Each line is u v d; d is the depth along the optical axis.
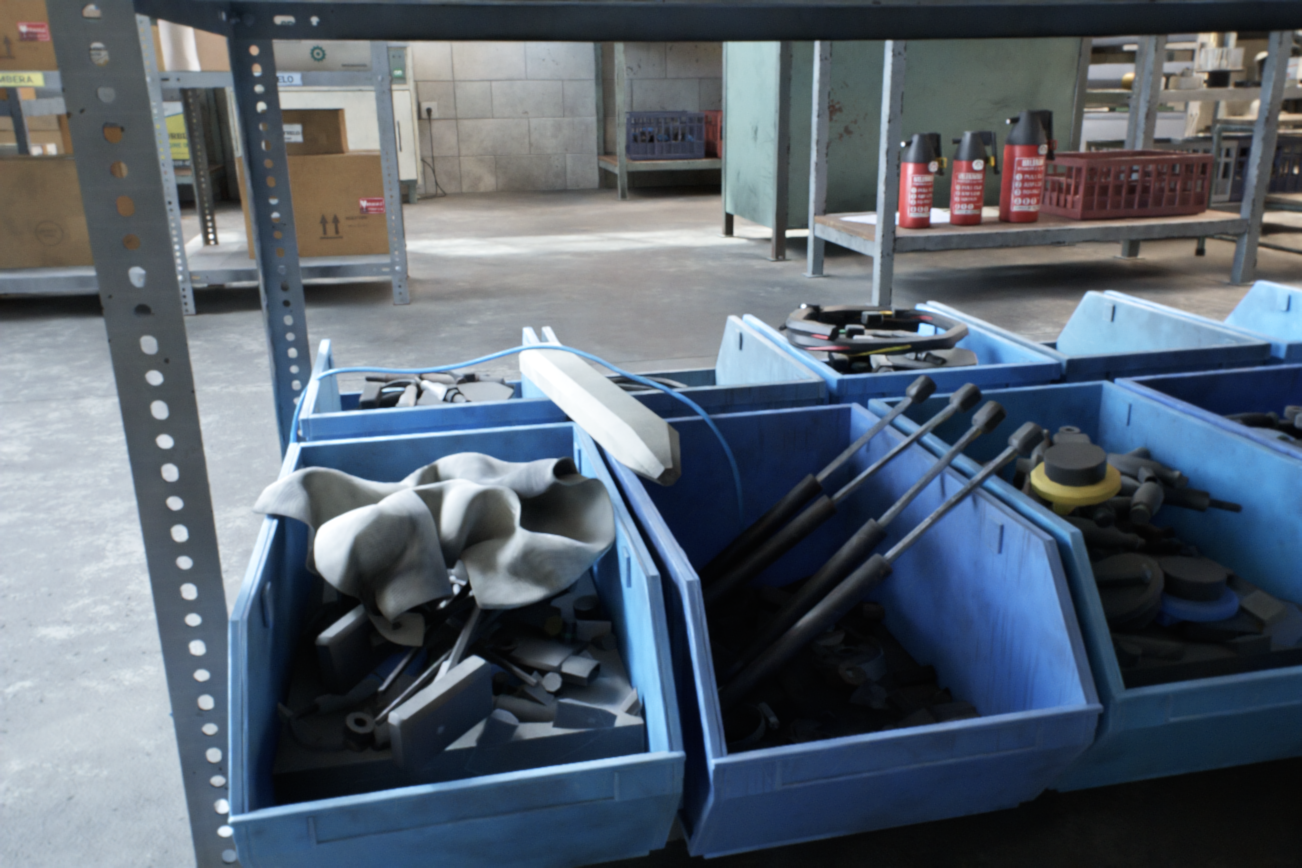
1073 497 0.796
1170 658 0.763
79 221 2.926
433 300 3.074
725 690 0.760
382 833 0.599
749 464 0.985
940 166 2.954
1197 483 0.936
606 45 6.043
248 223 3.023
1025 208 3.035
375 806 0.594
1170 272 3.327
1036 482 0.820
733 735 0.788
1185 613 0.764
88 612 1.272
